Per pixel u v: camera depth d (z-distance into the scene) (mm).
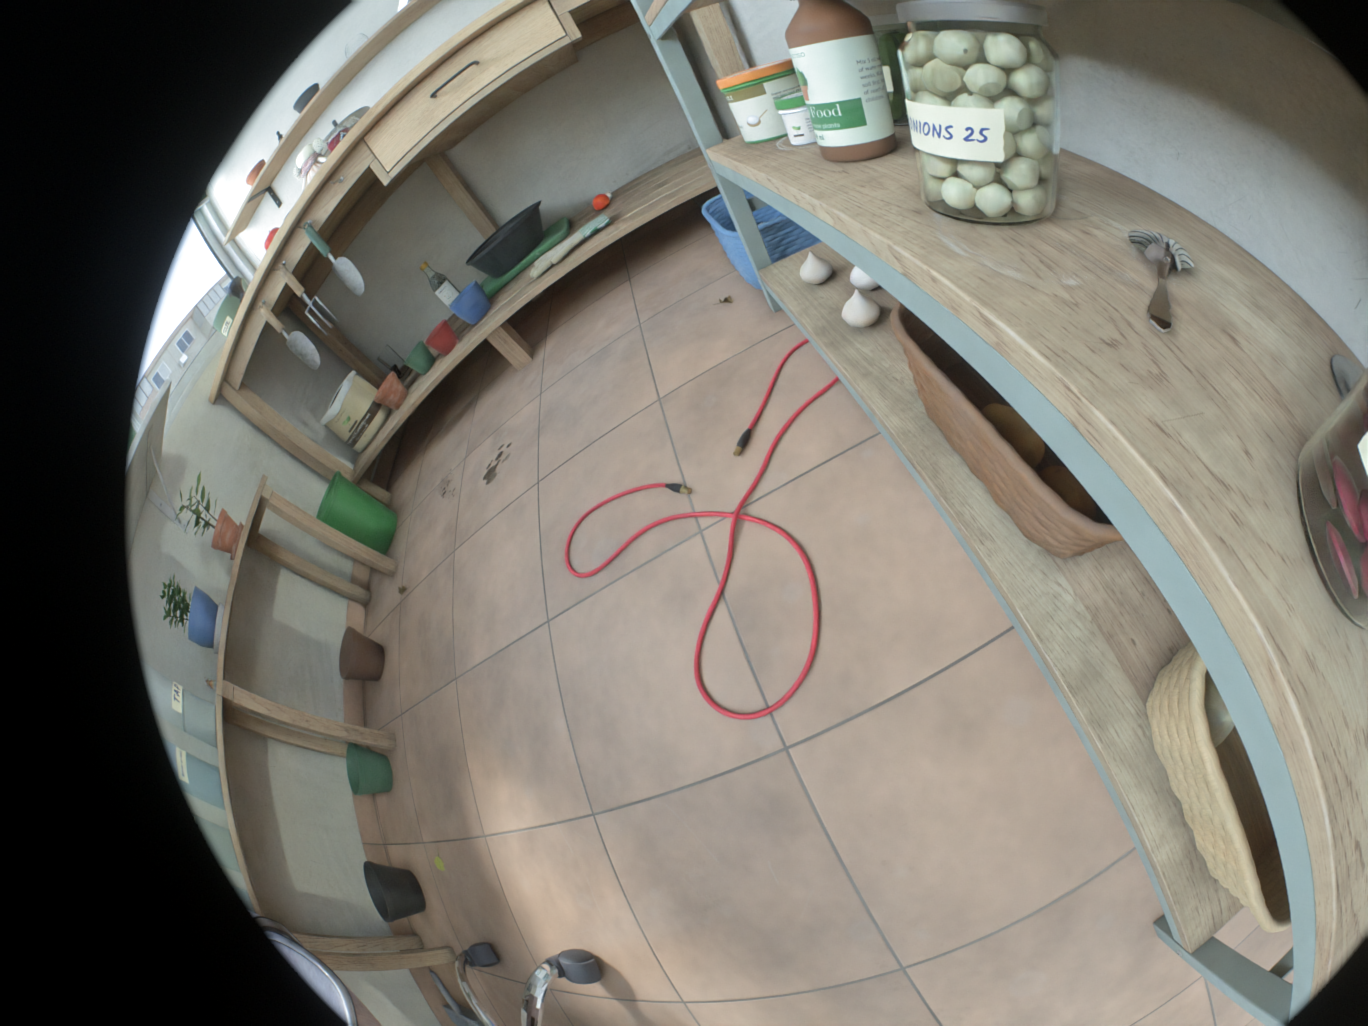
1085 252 167
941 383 307
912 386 448
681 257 961
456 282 1021
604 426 713
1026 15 75
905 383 452
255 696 204
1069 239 175
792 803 380
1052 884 272
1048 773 331
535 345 994
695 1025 243
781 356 667
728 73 564
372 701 607
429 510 817
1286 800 63
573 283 1133
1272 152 75
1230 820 122
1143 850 211
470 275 1037
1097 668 282
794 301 570
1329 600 71
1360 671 53
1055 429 162
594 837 396
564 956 275
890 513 499
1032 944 241
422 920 320
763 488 559
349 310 773
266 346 433
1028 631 317
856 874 330
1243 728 93
